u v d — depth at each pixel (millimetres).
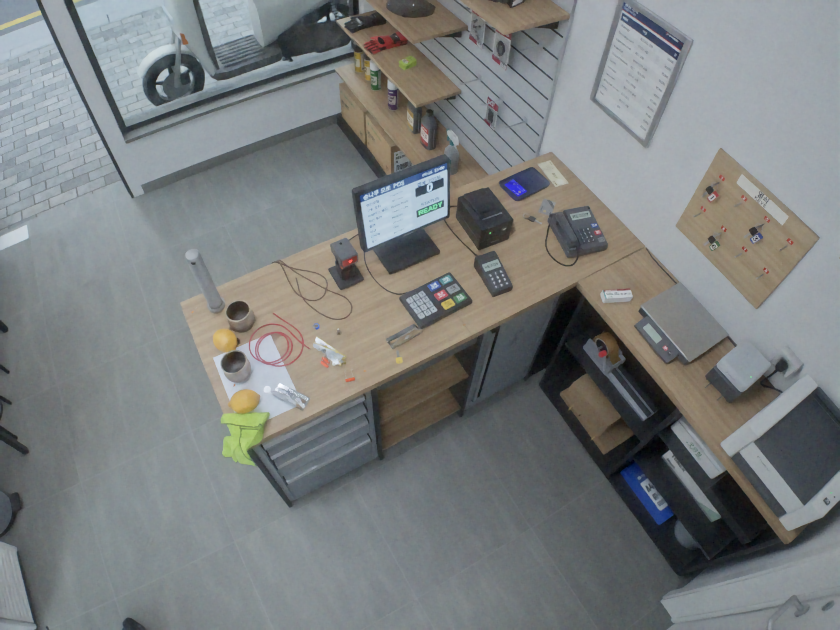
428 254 2090
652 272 2101
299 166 3676
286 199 3507
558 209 2267
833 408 1588
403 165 3449
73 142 3807
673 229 2003
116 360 2842
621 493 2454
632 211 2165
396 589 2282
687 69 1643
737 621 1666
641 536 2418
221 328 1914
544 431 2699
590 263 2116
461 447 2646
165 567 2285
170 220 3392
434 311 1940
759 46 1387
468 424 2712
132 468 2526
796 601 1357
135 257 3226
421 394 2299
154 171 3437
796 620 1323
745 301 1822
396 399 2284
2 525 2266
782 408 1585
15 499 2357
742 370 1719
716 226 1795
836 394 1601
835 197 1371
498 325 1985
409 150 3113
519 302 2007
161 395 2743
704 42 1541
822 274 1503
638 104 1885
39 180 3589
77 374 2786
